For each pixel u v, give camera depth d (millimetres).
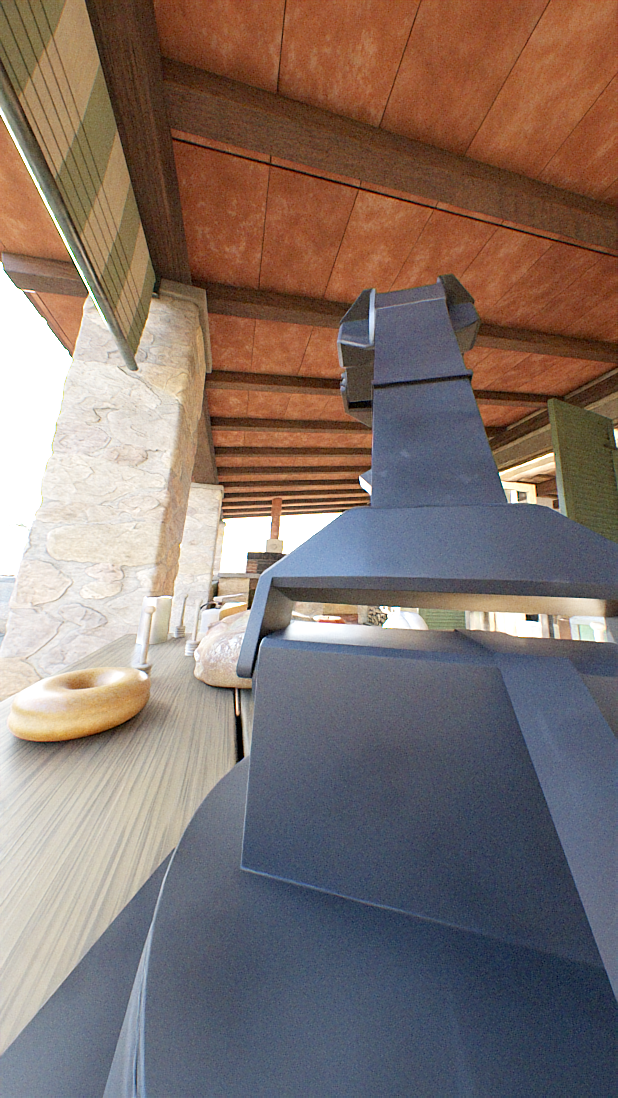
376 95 796
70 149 528
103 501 874
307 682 64
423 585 74
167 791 165
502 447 3109
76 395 901
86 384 914
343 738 60
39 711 204
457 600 80
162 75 687
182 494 1133
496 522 79
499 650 61
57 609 801
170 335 1014
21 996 84
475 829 53
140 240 842
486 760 54
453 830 53
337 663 64
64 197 536
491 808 53
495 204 1010
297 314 1365
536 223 1083
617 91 834
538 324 1688
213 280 1246
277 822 60
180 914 51
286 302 1334
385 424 119
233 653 311
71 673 261
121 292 780
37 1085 66
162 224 870
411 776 57
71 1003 78
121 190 706
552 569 69
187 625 3029
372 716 60
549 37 733
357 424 2628
